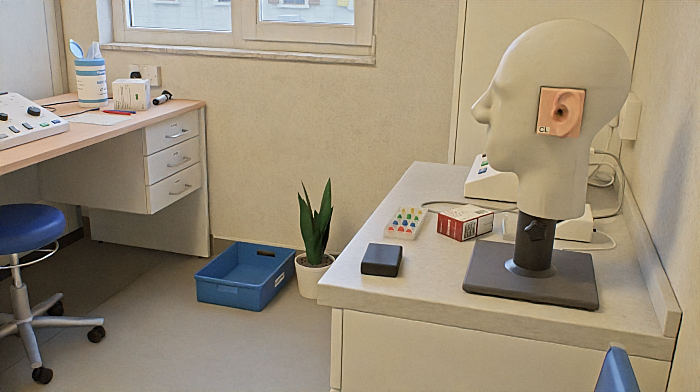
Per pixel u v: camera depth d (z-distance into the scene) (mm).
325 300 1016
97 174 2578
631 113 1409
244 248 2952
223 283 2564
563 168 942
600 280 1046
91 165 2573
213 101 2847
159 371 2158
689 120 953
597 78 881
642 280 1050
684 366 826
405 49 2540
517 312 935
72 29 2949
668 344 879
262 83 2756
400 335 996
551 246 1016
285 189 2870
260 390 2072
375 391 1039
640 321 917
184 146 2746
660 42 1261
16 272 2164
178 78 2865
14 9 2671
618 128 1487
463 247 1166
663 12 1263
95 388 2056
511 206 1395
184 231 3032
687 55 1013
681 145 986
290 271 2845
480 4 1646
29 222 2065
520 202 1000
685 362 823
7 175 2506
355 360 1032
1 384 2060
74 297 2644
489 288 975
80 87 2594
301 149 2792
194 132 2814
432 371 998
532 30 927
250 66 2749
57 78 2960
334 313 1020
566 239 1216
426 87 2559
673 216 986
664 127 1131
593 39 886
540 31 913
